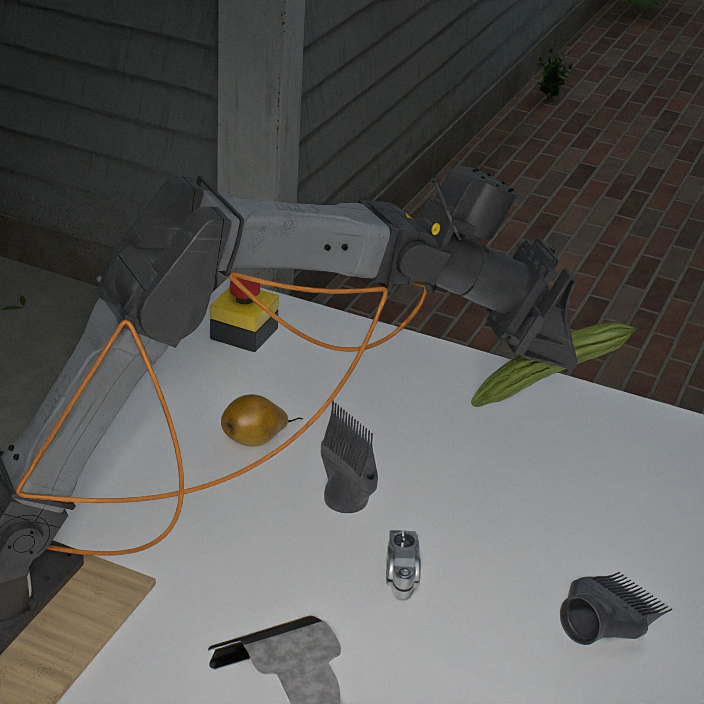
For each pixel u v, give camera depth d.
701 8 5.708
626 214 4.013
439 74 3.929
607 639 1.321
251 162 3.050
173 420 1.581
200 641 1.285
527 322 1.353
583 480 1.533
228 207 1.150
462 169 1.296
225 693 1.233
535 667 1.284
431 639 1.307
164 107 3.098
